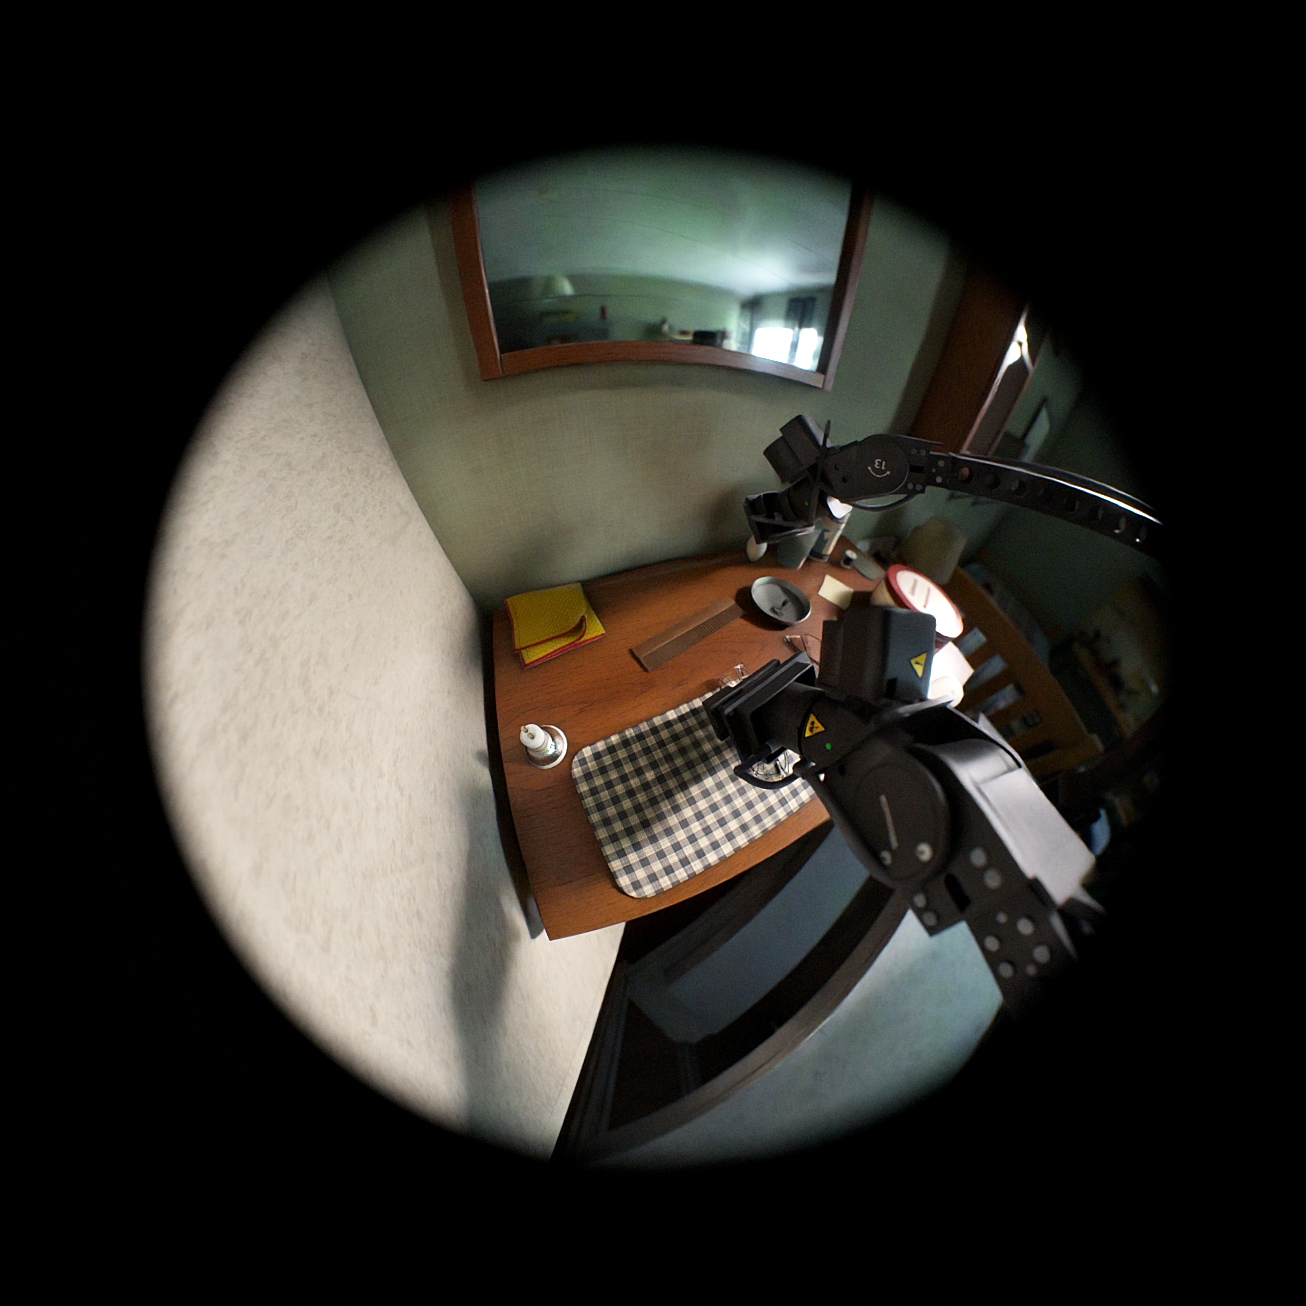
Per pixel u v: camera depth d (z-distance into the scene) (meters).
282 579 0.066
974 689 0.589
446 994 0.065
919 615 0.111
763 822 0.233
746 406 0.277
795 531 0.340
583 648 0.349
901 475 0.167
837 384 0.262
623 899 0.194
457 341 0.122
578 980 0.188
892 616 0.111
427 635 0.220
